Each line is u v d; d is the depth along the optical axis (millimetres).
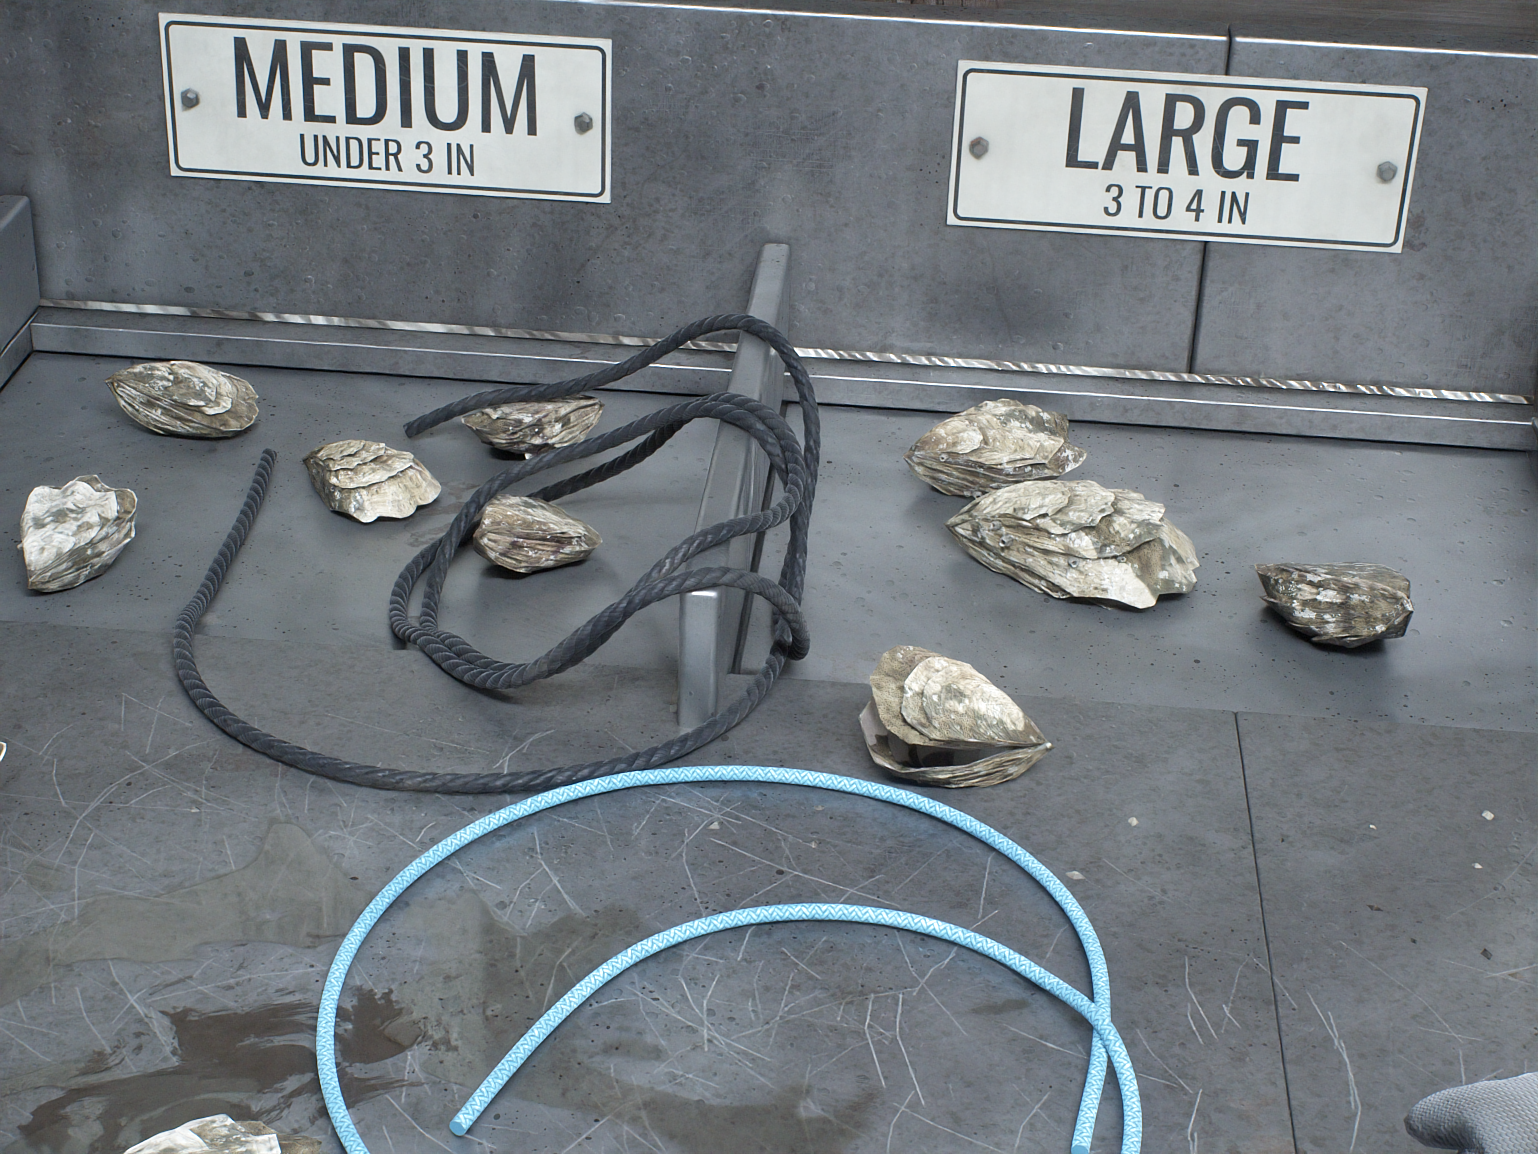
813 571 1057
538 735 912
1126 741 922
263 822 860
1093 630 1022
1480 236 1152
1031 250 1172
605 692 939
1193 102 1132
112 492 1038
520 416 1122
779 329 1129
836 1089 752
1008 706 888
